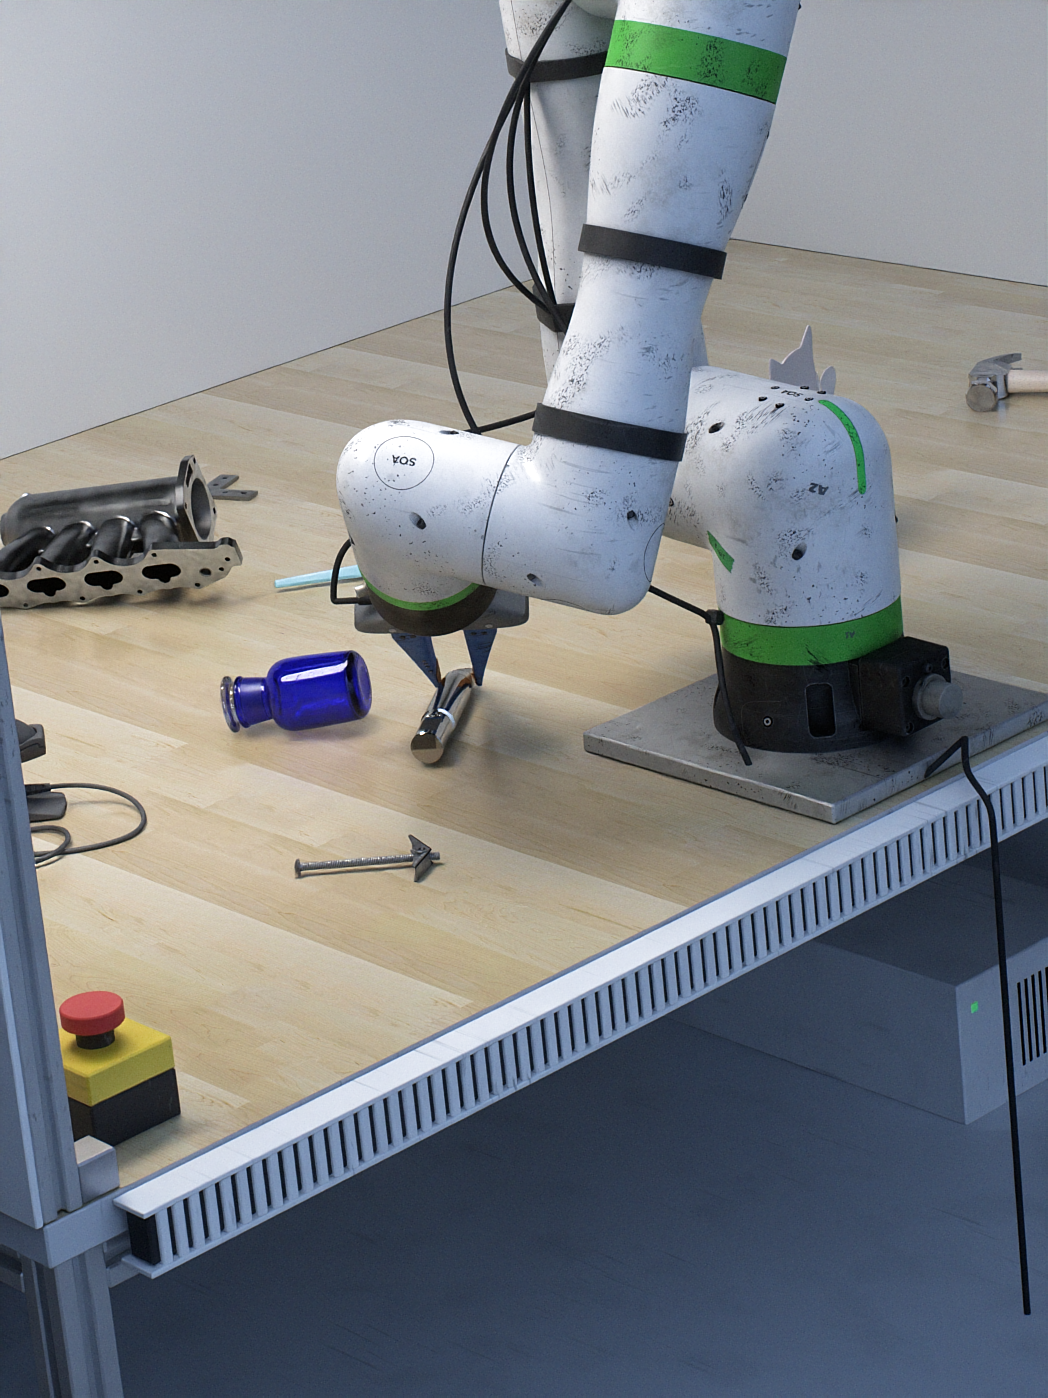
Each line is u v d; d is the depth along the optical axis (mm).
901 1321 3213
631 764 2910
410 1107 2457
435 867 2764
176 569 3364
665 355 2723
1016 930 3592
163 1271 2336
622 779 2883
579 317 2744
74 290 3893
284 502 3624
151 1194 2342
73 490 3479
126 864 2831
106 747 3063
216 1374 3251
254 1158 2373
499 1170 3542
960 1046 3507
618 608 2740
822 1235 3364
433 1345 3258
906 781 2804
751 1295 3280
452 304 4234
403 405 3888
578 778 2895
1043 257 4044
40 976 2286
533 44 2889
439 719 2970
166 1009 2585
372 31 4109
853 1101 3596
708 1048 3733
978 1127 3522
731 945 2640
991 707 2899
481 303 4233
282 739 3038
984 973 3515
